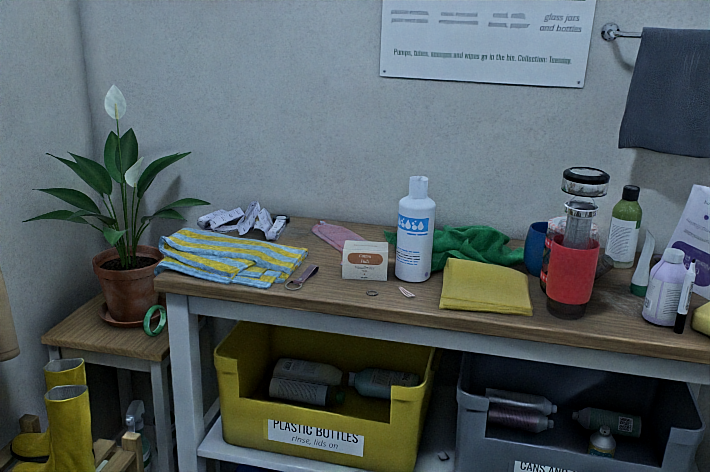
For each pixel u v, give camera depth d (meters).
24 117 1.447
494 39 1.403
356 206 1.601
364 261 1.296
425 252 1.285
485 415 1.276
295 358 1.717
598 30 1.358
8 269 1.447
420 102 1.485
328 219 1.628
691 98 1.290
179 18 1.541
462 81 1.450
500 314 1.191
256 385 1.627
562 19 1.362
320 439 1.380
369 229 1.568
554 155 1.460
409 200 1.263
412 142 1.519
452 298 1.221
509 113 1.451
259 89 1.556
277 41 1.509
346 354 1.679
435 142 1.507
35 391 1.580
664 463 1.224
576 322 1.172
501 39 1.400
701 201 1.220
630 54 1.360
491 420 1.503
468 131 1.483
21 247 1.480
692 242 1.252
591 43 1.369
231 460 1.423
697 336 1.138
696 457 1.625
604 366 1.168
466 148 1.496
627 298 1.266
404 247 1.284
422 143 1.514
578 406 1.583
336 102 1.526
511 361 1.589
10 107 1.403
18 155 1.441
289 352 1.716
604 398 1.562
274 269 1.313
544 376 1.580
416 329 1.225
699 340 1.125
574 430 1.515
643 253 1.268
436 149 1.512
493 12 1.386
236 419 1.416
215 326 1.806
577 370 1.557
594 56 1.376
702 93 1.281
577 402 1.581
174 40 1.562
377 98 1.503
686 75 1.278
